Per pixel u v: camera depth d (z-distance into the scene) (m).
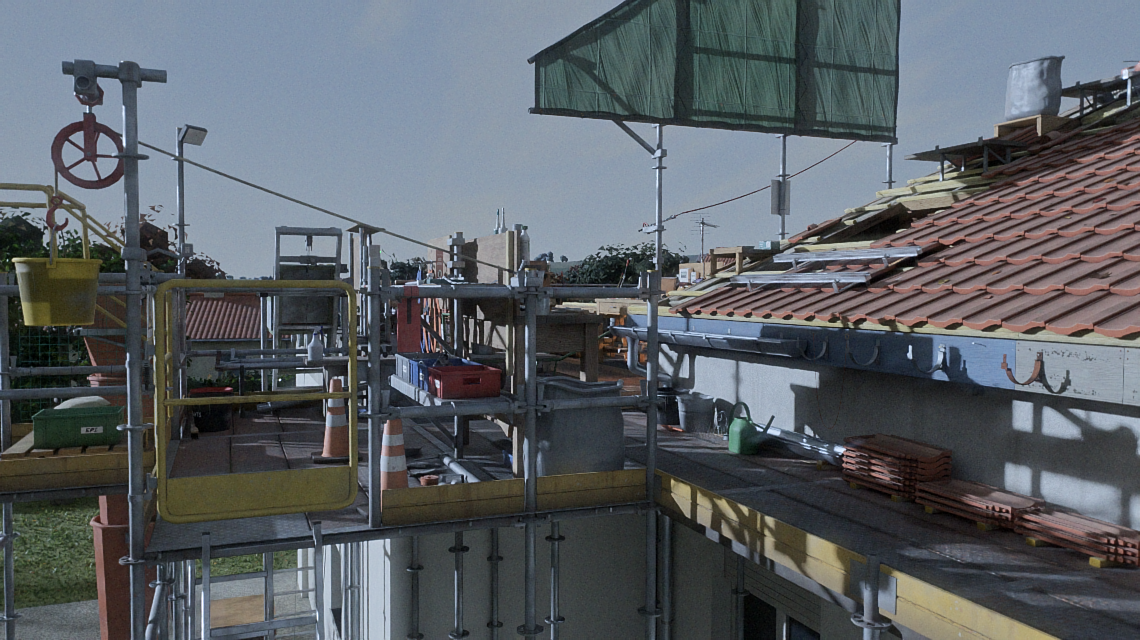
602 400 3.853
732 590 5.695
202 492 3.269
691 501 3.649
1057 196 5.119
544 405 3.774
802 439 5.025
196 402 3.238
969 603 2.278
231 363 6.457
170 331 5.387
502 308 4.393
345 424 4.898
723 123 6.989
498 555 6.424
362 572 7.398
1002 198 5.466
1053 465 3.575
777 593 5.551
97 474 4.248
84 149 3.187
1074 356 3.175
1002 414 3.806
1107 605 2.670
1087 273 3.602
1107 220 4.190
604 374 9.653
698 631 6.299
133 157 3.120
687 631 6.451
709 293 6.051
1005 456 3.794
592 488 3.867
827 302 4.725
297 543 3.278
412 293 3.509
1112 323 3.058
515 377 4.255
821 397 4.962
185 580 6.663
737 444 5.089
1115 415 3.324
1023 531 3.348
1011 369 3.240
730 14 6.939
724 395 5.931
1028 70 7.694
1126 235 3.960
